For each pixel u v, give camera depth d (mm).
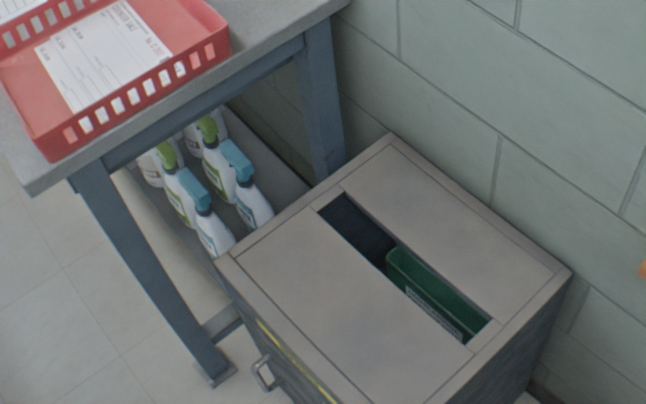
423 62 1027
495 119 964
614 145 809
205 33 976
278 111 1611
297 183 1596
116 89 816
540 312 985
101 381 1366
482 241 1051
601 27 733
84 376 1369
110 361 1406
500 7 838
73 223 1680
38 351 1398
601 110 796
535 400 1402
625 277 927
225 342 1475
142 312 1511
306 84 1172
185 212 1433
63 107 858
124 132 857
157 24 987
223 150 1339
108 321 1483
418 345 917
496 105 946
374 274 1001
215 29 956
